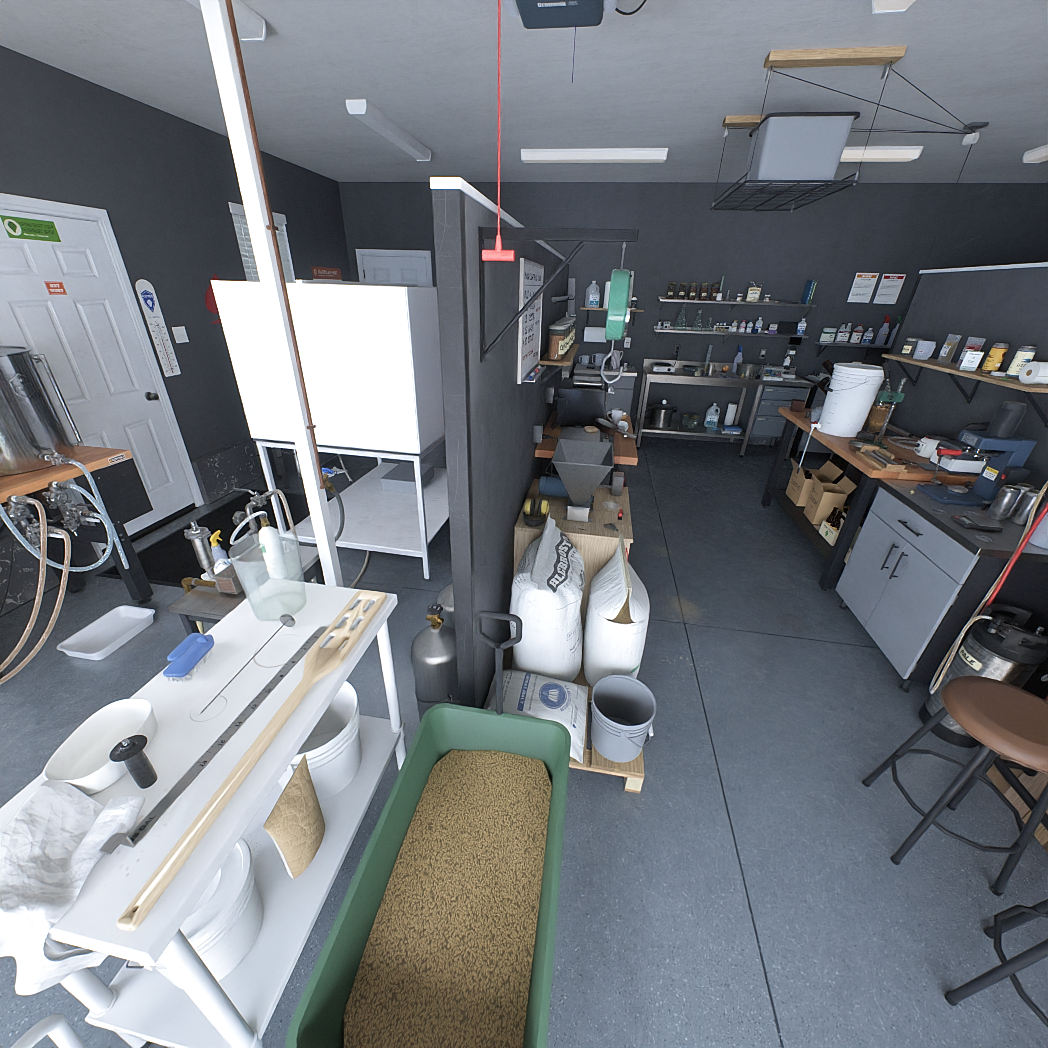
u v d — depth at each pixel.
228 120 1.397
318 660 1.159
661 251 5.102
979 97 2.579
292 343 1.721
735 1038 1.186
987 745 1.308
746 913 1.427
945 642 2.064
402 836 1.269
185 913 0.724
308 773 1.271
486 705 1.779
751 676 2.315
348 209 5.429
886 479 2.497
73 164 2.723
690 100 2.749
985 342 2.678
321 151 4.095
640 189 4.877
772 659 2.428
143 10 2.004
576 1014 1.217
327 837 1.350
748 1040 1.184
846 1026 1.212
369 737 1.651
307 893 1.225
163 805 0.844
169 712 1.027
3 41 2.317
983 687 1.443
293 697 1.054
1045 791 1.333
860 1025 1.215
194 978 0.794
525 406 2.145
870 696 2.222
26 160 2.506
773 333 5.190
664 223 4.979
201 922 0.983
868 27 1.950
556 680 1.846
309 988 0.897
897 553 2.323
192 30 2.154
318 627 1.294
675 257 5.106
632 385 5.328
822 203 4.680
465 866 1.216
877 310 5.020
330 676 1.135
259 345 2.422
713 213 4.867
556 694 1.767
